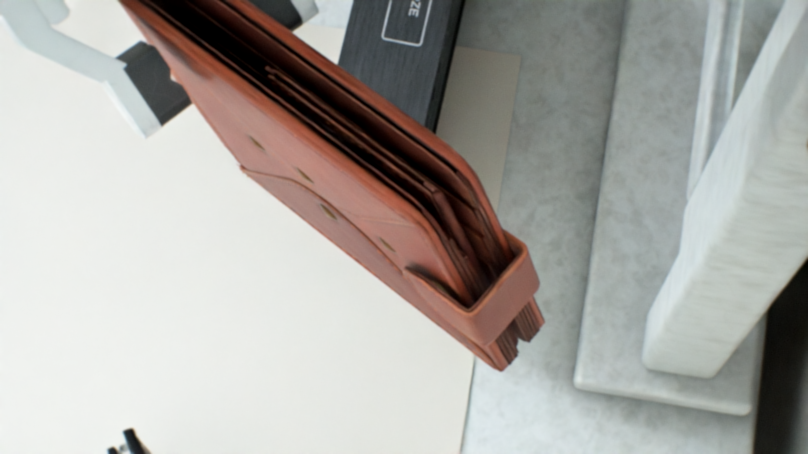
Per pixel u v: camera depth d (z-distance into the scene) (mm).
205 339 675
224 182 694
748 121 452
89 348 674
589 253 684
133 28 715
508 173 694
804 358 687
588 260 683
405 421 664
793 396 698
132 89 391
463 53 709
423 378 668
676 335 599
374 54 634
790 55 397
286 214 689
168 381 670
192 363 672
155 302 679
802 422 670
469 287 389
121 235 688
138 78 391
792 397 700
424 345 672
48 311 679
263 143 414
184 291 681
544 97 704
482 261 393
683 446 660
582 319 668
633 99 688
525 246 388
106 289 681
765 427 754
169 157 697
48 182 695
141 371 671
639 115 686
